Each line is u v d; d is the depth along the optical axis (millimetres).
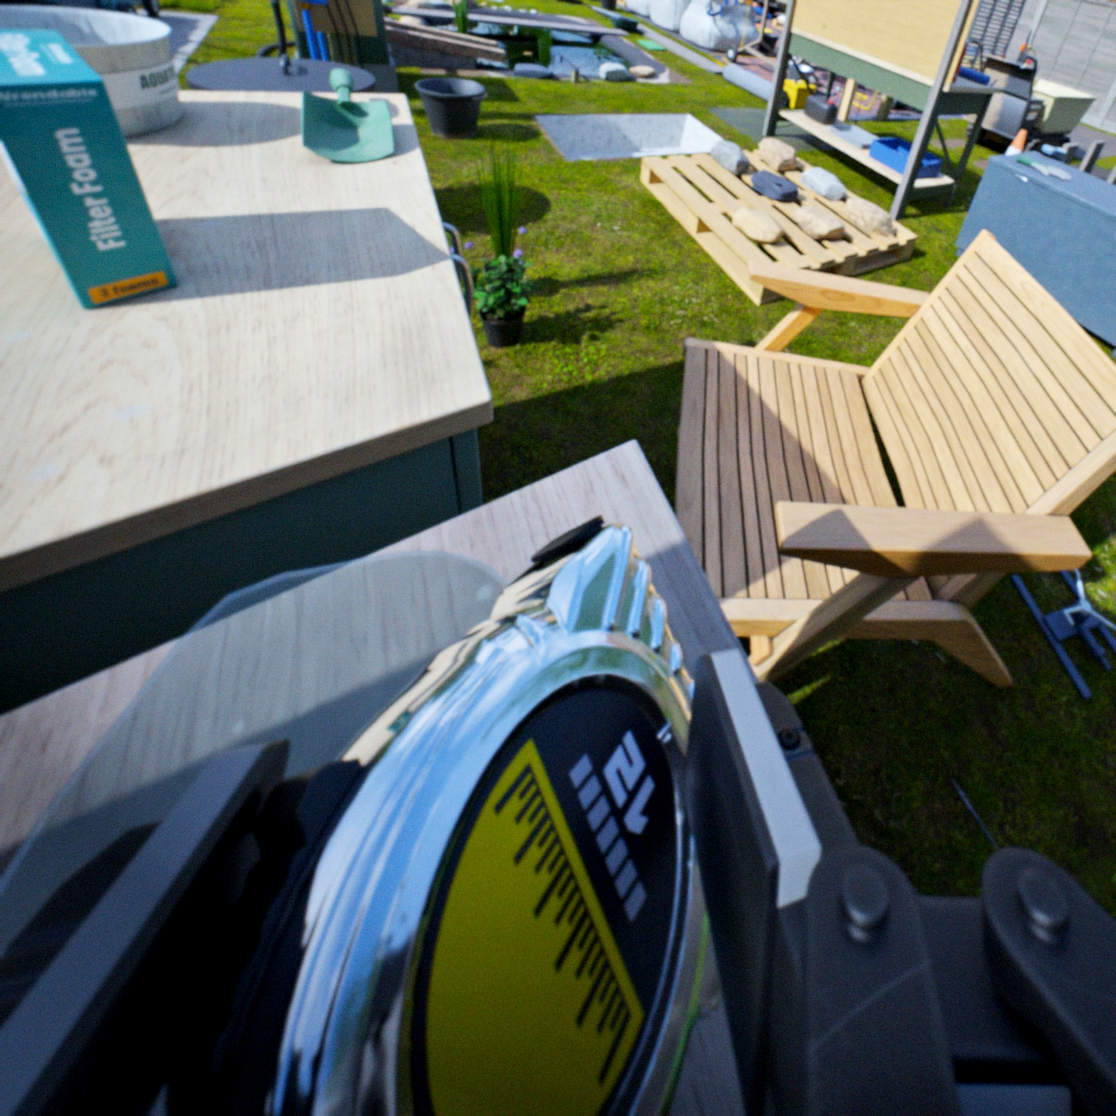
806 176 2823
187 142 653
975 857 829
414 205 637
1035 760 955
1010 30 8841
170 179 579
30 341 377
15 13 627
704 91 4750
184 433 343
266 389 383
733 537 866
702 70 5528
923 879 796
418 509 433
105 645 330
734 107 4506
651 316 1812
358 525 404
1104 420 792
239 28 3579
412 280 519
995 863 56
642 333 1740
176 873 50
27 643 302
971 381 1069
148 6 3344
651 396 1512
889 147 3511
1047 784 929
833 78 4129
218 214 544
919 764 915
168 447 333
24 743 219
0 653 296
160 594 336
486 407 419
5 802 205
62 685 325
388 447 381
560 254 2039
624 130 3716
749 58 6811
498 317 1534
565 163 2780
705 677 82
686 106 4185
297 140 716
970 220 2689
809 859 56
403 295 498
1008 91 4619
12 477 301
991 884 54
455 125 2711
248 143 682
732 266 2191
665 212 2533
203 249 495
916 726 962
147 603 334
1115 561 1357
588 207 2415
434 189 2266
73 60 388
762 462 1030
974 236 2682
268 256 505
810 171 2855
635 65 5266
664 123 3912
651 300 1906
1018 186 2463
